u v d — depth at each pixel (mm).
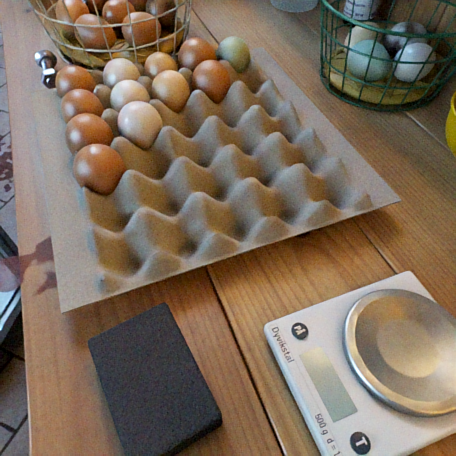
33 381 266
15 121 447
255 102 431
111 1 521
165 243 312
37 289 310
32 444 242
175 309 298
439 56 535
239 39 449
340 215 325
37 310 298
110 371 246
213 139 378
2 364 1123
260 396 260
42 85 493
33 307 300
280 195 342
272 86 426
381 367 247
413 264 324
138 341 258
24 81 499
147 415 230
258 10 628
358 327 262
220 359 274
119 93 387
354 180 351
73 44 522
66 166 364
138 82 419
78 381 265
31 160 405
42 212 361
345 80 469
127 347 256
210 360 274
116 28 536
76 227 318
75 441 243
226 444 242
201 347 279
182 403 234
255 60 451
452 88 486
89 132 346
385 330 265
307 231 316
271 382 264
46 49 550
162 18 529
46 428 248
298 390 244
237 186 336
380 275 317
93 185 326
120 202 336
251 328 288
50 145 382
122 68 414
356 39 476
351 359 248
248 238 312
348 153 375
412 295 276
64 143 384
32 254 331
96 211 328
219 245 295
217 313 296
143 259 311
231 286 311
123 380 243
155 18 463
